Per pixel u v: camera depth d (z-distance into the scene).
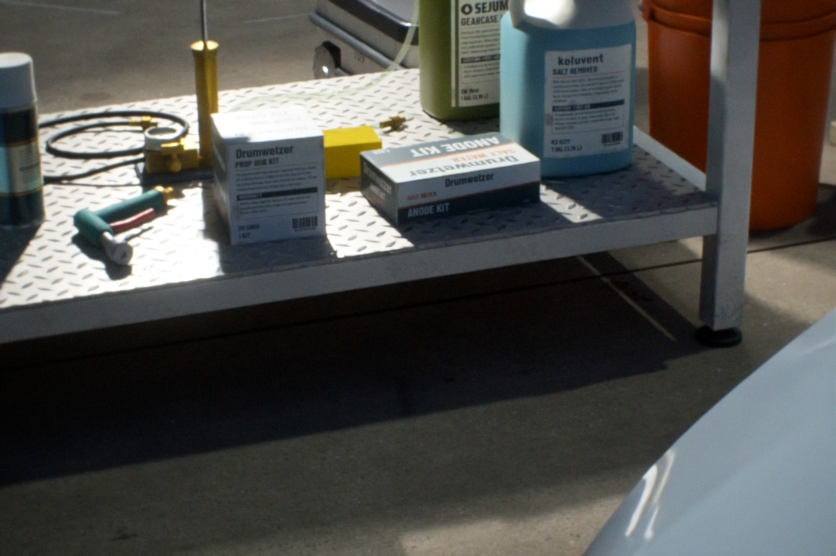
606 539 1.025
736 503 0.918
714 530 0.911
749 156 2.255
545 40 2.270
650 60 2.717
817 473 0.899
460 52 2.507
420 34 2.552
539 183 2.254
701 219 2.269
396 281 2.151
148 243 2.154
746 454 0.958
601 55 2.287
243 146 2.102
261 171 2.119
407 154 2.268
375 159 2.251
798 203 2.715
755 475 0.928
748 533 0.892
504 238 2.181
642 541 0.951
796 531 0.871
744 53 2.197
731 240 2.292
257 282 2.089
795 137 2.657
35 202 2.197
